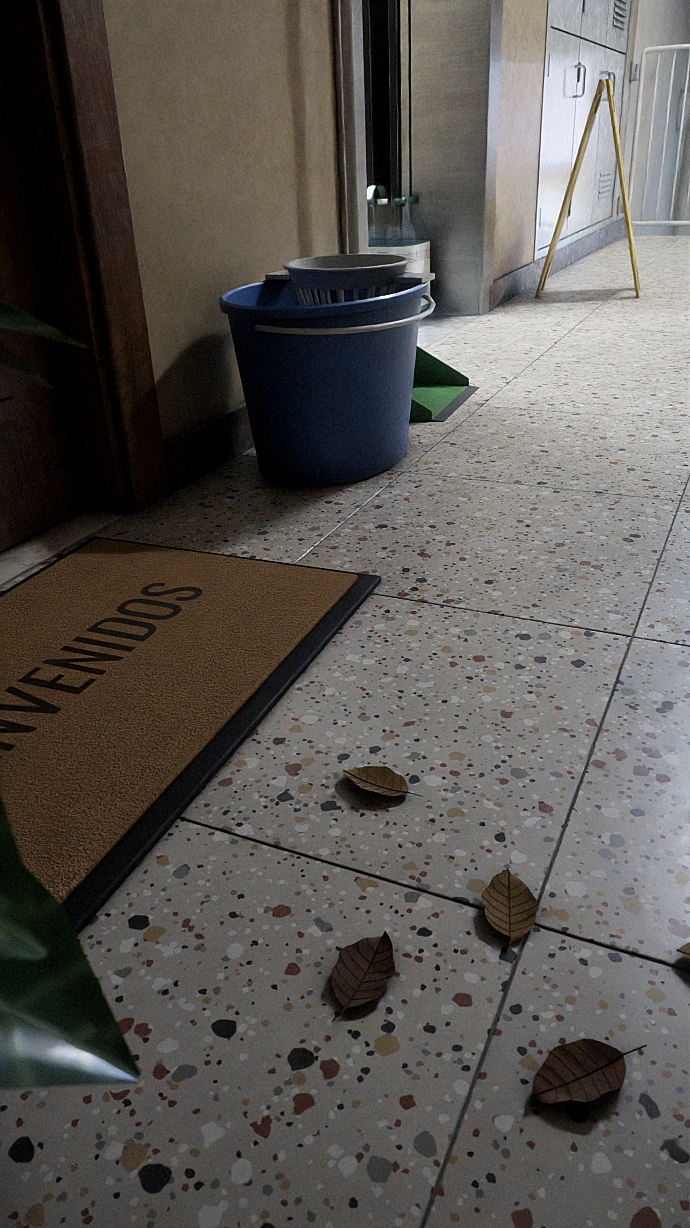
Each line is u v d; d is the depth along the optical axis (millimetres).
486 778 697
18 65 1002
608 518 1158
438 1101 464
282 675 831
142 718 763
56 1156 447
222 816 670
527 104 2644
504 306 2661
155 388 1235
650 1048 486
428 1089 470
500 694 802
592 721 759
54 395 1164
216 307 1360
